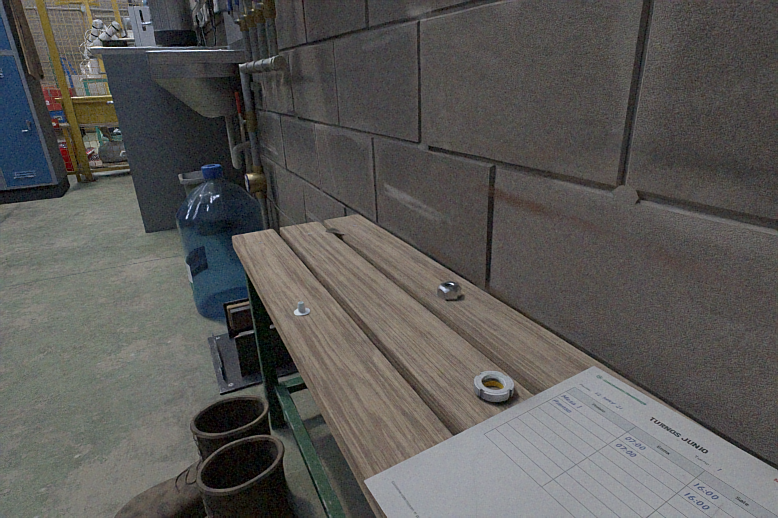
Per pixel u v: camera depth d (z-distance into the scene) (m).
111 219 2.685
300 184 1.569
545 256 0.571
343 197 1.199
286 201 1.800
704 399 0.421
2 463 0.964
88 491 0.890
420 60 0.737
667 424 0.405
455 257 0.760
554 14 0.485
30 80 3.075
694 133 0.384
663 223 0.424
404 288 0.704
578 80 0.475
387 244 0.860
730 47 0.348
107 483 0.907
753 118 0.344
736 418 0.398
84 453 0.983
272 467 0.684
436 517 0.327
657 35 0.395
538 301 0.599
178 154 2.363
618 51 0.429
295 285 0.704
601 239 0.490
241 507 0.668
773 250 0.349
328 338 0.558
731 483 0.346
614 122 0.448
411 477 0.360
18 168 3.085
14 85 2.941
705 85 0.369
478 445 0.389
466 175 0.684
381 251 0.827
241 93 1.926
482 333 0.557
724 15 0.347
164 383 1.202
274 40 1.313
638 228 0.448
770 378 0.368
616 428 0.402
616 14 0.423
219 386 1.170
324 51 1.114
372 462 0.377
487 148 0.628
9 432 1.050
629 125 0.439
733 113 0.355
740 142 0.355
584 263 0.517
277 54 1.330
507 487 0.349
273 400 1.005
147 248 2.191
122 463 0.953
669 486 0.345
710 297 0.398
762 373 0.373
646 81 0.412
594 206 0.489
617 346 0.498
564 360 0.500
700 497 0.335
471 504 0.336
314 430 1.024
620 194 0.457
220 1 1.772
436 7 0.675
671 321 0.435
